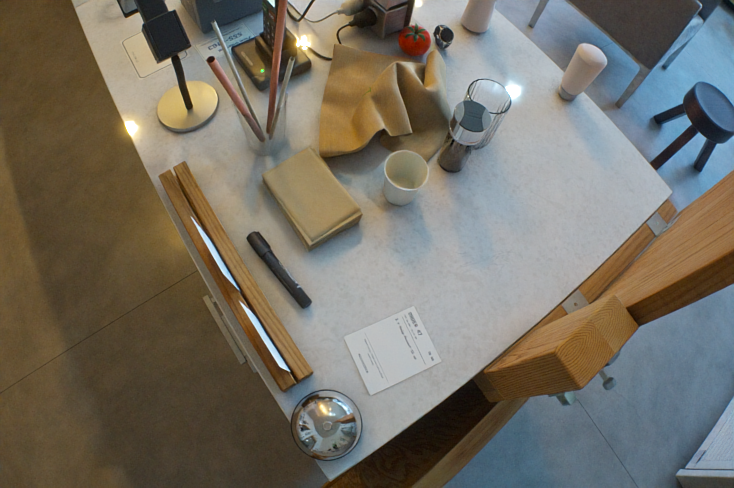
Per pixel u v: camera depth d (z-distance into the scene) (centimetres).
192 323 143.4
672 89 209.4
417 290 57.3
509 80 73.3
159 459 125.2
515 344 55.5
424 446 78.7
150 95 66.9
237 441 129.9
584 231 62.6
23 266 145.3
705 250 32.4
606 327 38.2
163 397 133.1
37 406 126.6
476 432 60.8
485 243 60.6
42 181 159.7
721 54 233.9
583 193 65.3
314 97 68.4
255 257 57.5
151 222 156.3
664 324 154.4
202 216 56.0
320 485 126.5
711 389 144.3
